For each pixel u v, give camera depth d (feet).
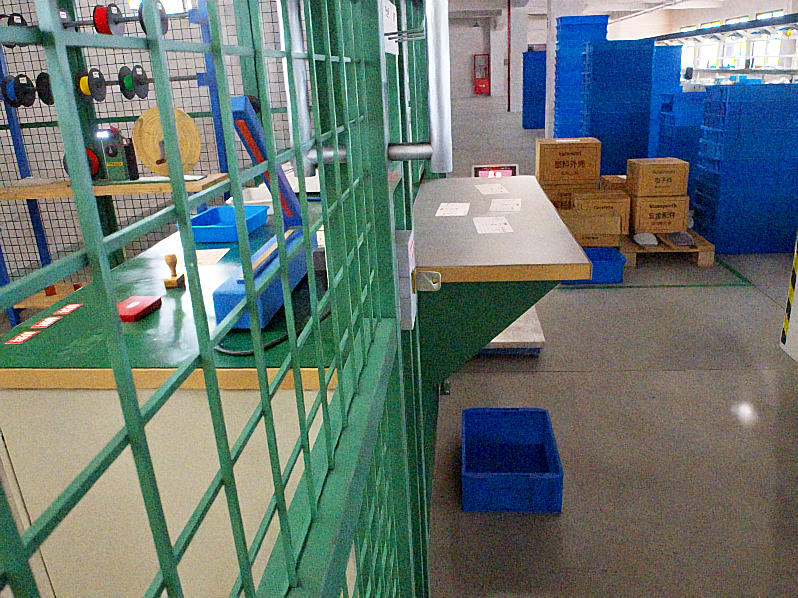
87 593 3.462
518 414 7.159
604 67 18.691
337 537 1.131
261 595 0.999
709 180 14.068
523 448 7.201
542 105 43.490
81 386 2.947
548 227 5.007
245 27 10.560
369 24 1.818
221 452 0.736
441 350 4.713
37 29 0.427
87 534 3.308
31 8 14.677
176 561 0.624
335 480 1.282
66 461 3.150
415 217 5.572
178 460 3.086
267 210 5.948
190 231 0.650
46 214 15.275
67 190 10.396
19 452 3.158
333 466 1.320
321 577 1.031
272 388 0.961
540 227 5.019
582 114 20.083
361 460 1.401
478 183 7.065
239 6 10.451
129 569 3.368
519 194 6.351
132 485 3.165
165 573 0.591
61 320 3.524
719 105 13.302
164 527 0.579
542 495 6.117
